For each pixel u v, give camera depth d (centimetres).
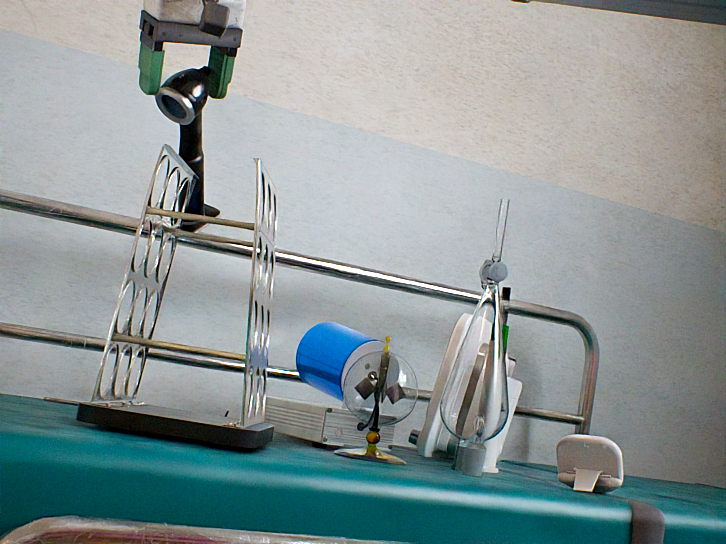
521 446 209.5
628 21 221.1
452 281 201.8
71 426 110.7
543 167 211.4
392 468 122.8
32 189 166.2
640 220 223.0
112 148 171.9
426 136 198.9
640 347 223.3
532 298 210.4
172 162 119.8
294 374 175.3
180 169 123.4
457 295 189.4
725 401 234.6
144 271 120.4
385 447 143.0
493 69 205.7
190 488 102.6
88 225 160.2
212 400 180.0
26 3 165.5
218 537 98.5
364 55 192.8
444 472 129.8
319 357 141.9
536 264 210.8
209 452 106.0
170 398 176.7
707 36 231.3
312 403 146.0
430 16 199.1
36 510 96.0
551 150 212.2
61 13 168.0
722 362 234.1
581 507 125.1
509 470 155.6
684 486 191.5
